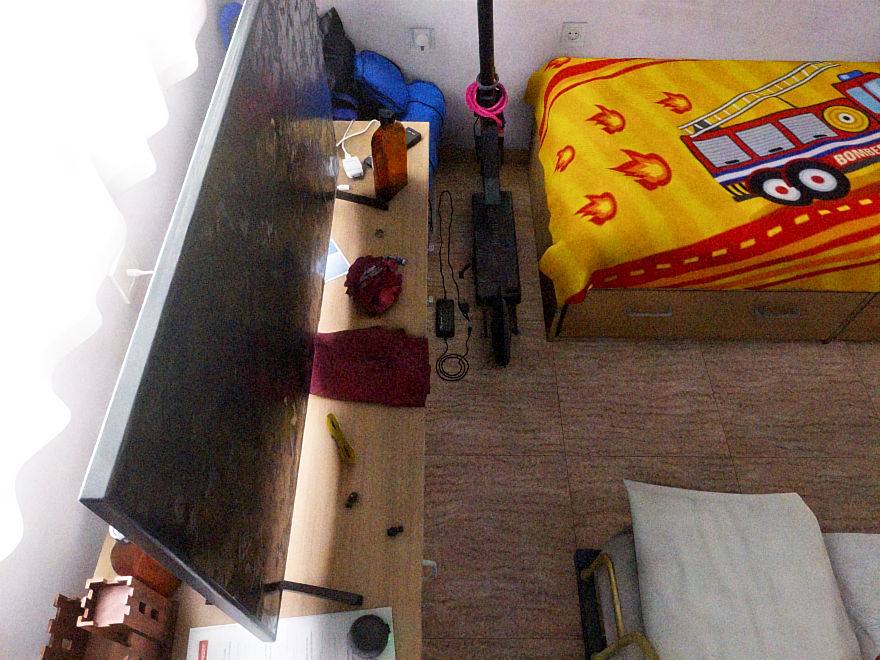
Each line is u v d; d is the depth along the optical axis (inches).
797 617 43.88
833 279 72.83
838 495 72.67
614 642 49.80
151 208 49.70
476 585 66.46
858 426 77.74
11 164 28.88
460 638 63.58
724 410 78.71
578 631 64.08
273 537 33.70
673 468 74.24
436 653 62.74
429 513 70.74
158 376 19.32
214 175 24.10
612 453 75.20
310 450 43.57
